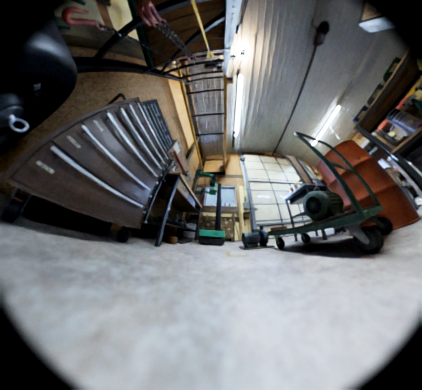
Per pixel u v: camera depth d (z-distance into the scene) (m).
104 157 0.225
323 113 1.478
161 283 0.149
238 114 2.554
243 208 2.654
